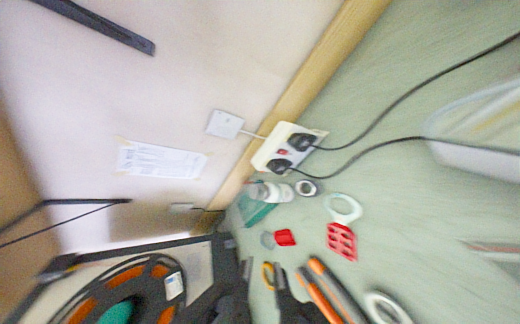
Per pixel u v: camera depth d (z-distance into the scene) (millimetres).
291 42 253
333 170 238
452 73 156
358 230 184
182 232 658
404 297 137
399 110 186
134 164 324
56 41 173
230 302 101
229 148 383
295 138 219
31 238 320
